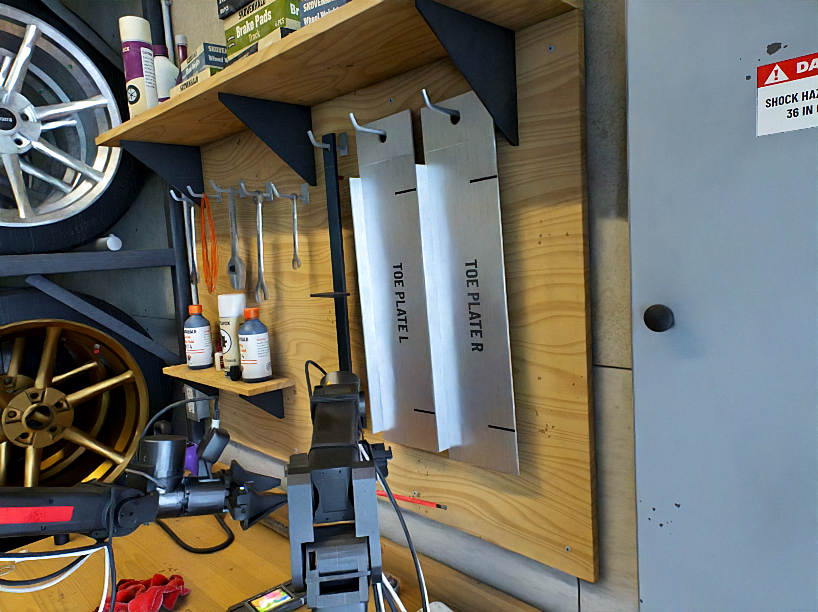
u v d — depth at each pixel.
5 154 1.503
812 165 0.541
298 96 1.113
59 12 1.491
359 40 0.837
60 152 1.580
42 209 1.556
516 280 0.885
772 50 0.553
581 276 0.808
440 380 0.966
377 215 1.042
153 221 1.875
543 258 0.847
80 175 1.846
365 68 0.967
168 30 1.611
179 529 1.413
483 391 0.915
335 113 1.141
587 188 0.805
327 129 1.164
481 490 0.985
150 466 0.812
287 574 1.185
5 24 1.487
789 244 0.560
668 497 0.672
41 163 2.089
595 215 0.806
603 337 0.819
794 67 0.542
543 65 0.812
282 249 1.329
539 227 0.846
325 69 0.959
